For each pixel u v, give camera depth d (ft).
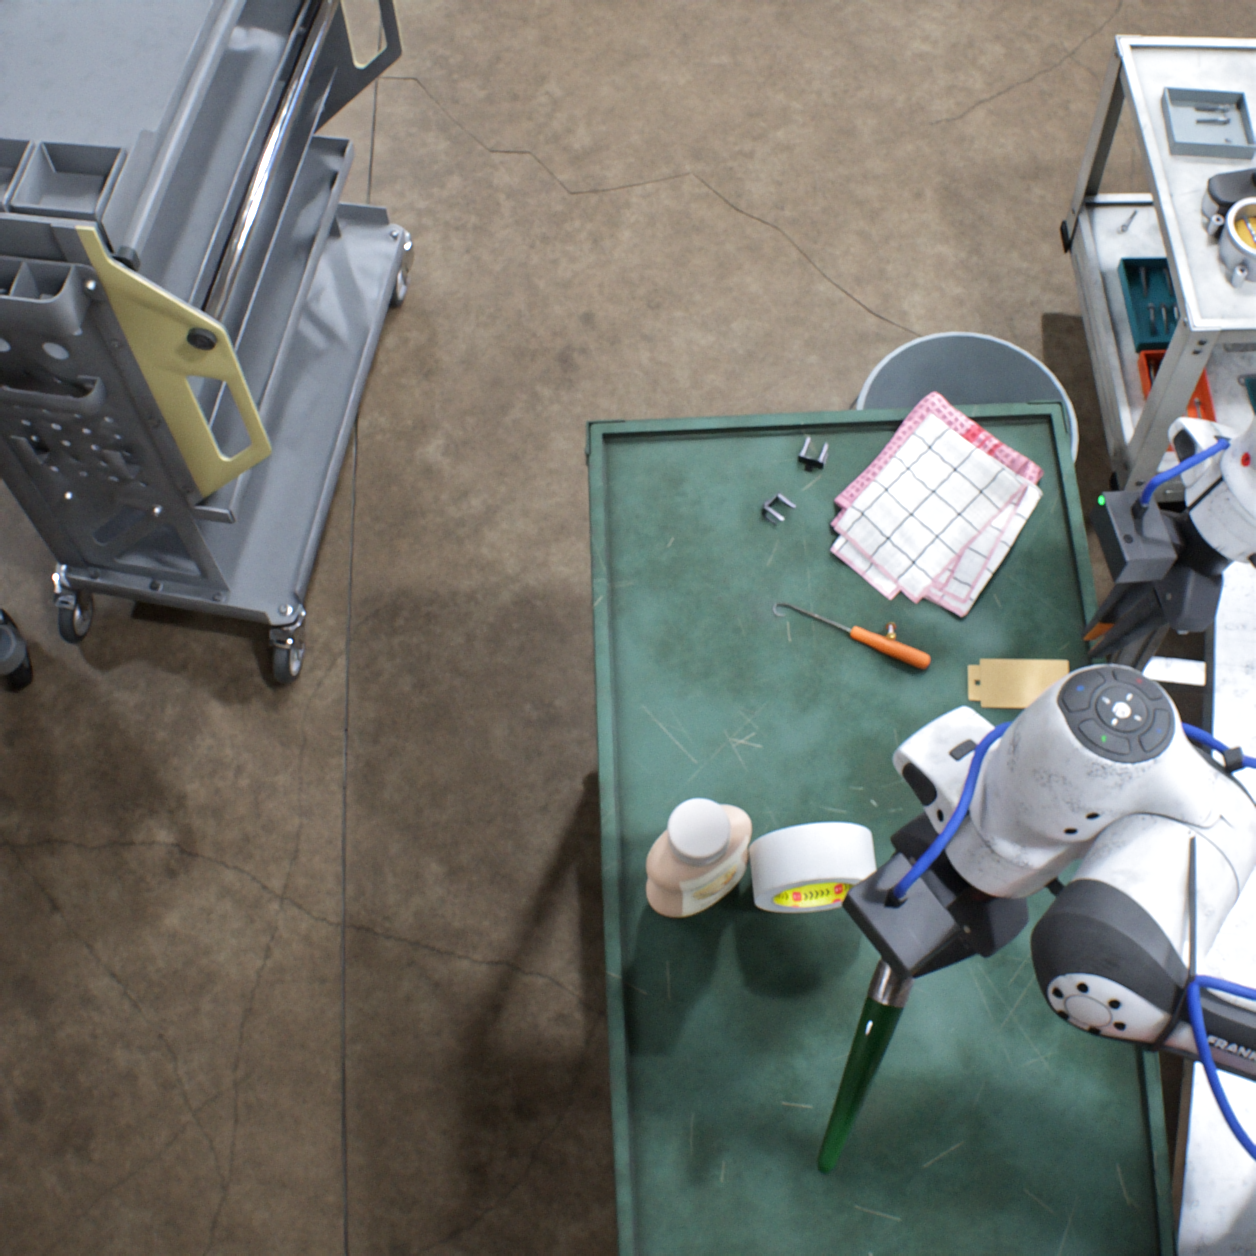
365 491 9.084
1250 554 4.364
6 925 7.963
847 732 5.484
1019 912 3.783
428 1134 7.517
